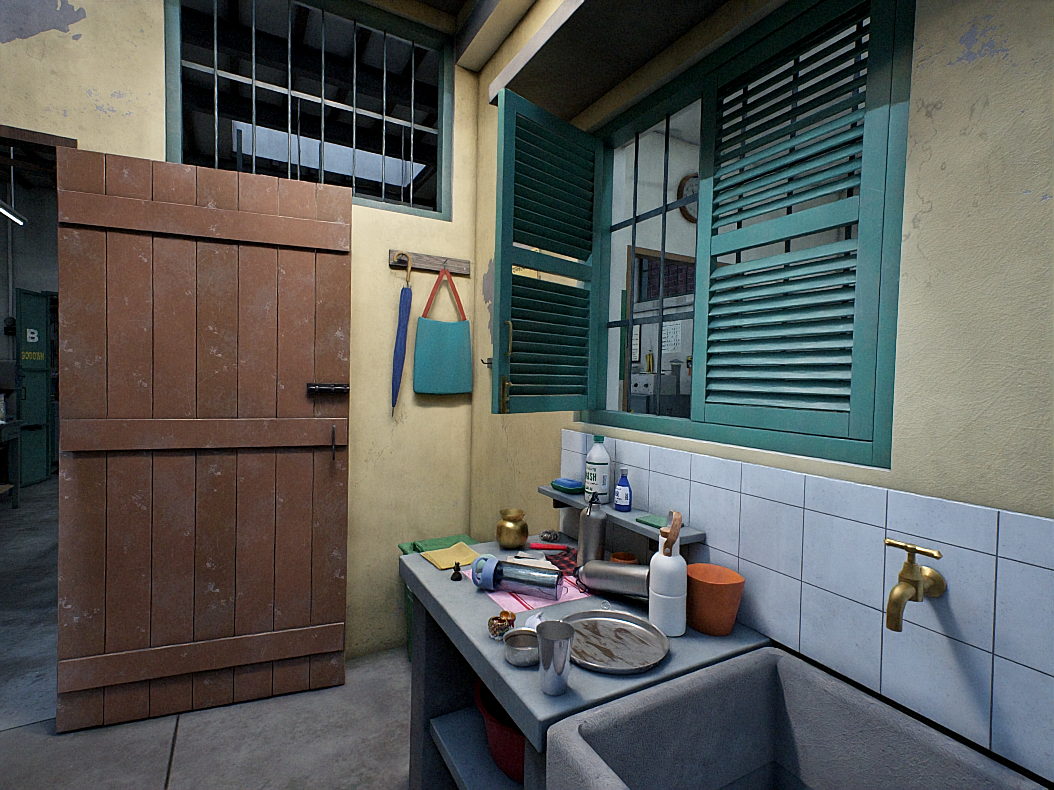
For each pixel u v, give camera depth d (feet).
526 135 4.903
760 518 3.752
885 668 3.042
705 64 4.421
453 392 8.202
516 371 4.974
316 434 6.782
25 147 5.976
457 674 5.026
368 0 7.525
